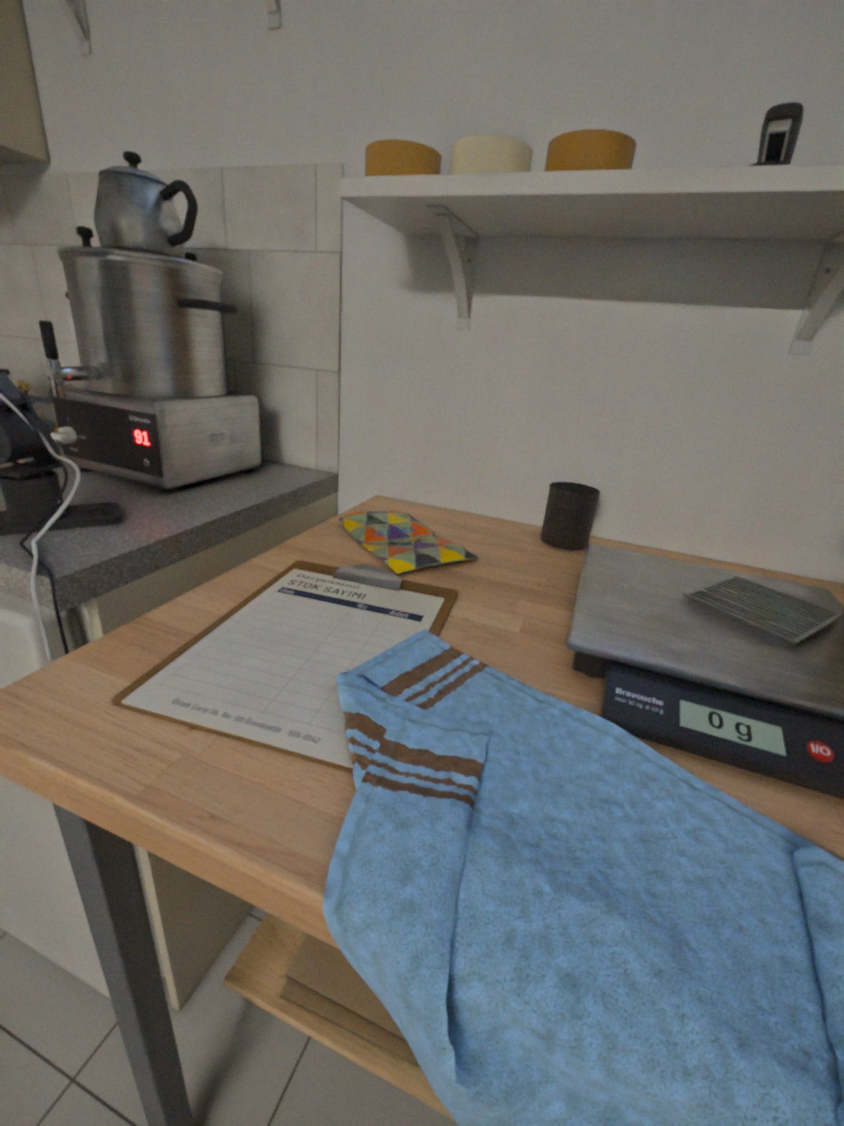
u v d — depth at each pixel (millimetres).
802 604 565
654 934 262
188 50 864
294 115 839
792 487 764
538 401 854
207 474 875
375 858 285
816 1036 233
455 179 594
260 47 822
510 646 532
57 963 928
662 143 682
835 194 491
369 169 665
